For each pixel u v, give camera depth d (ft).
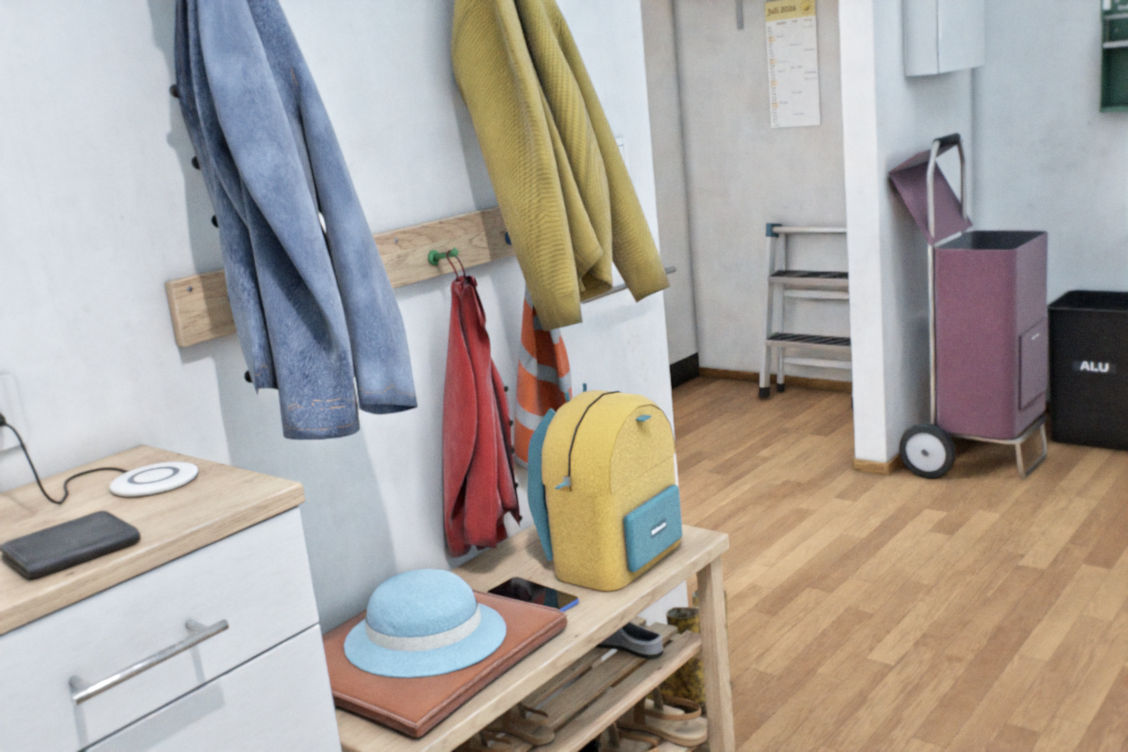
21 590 3.426
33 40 4.341
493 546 6.106
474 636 5.192
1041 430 11.067
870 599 8.655
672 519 6.155
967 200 12.194
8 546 3.634
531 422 6.537
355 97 5.581
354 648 5.243
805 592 8.878
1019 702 7.131
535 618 5.443
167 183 4.831
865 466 11.207
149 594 3.696
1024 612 8.220
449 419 6.008
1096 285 11.742
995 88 11.872
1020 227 12.083
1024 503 10.100
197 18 4.456
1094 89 11.265
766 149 13.787
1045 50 11.462
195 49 4.448
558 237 5.727
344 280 4.592
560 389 6.497
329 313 4.458
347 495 5.763
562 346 6.463
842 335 13.788
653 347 7.788
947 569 9.008
